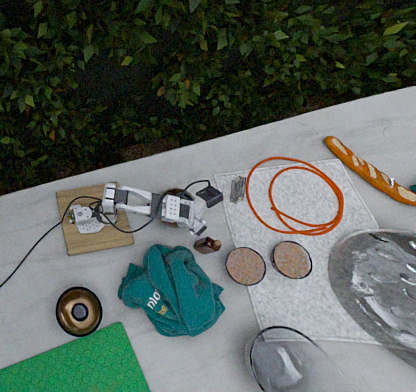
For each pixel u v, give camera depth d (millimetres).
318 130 1085
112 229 964
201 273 828
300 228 961
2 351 862
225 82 1401
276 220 971
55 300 907
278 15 904
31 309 899
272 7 903
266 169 1033
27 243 966
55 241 966
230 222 973
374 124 1089
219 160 1052
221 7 776
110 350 854
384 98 1125
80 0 725
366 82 1752
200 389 818
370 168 1006
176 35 1009
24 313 896
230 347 852
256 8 872
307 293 894
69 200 999
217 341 858
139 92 1275
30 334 876
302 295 892
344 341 860
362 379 836
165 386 822
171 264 836
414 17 1113
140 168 1047
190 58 1003
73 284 921
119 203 739
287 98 1597
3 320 890
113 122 1351
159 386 823
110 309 895
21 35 739
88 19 769
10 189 1798
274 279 909
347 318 874
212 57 1108
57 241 966
